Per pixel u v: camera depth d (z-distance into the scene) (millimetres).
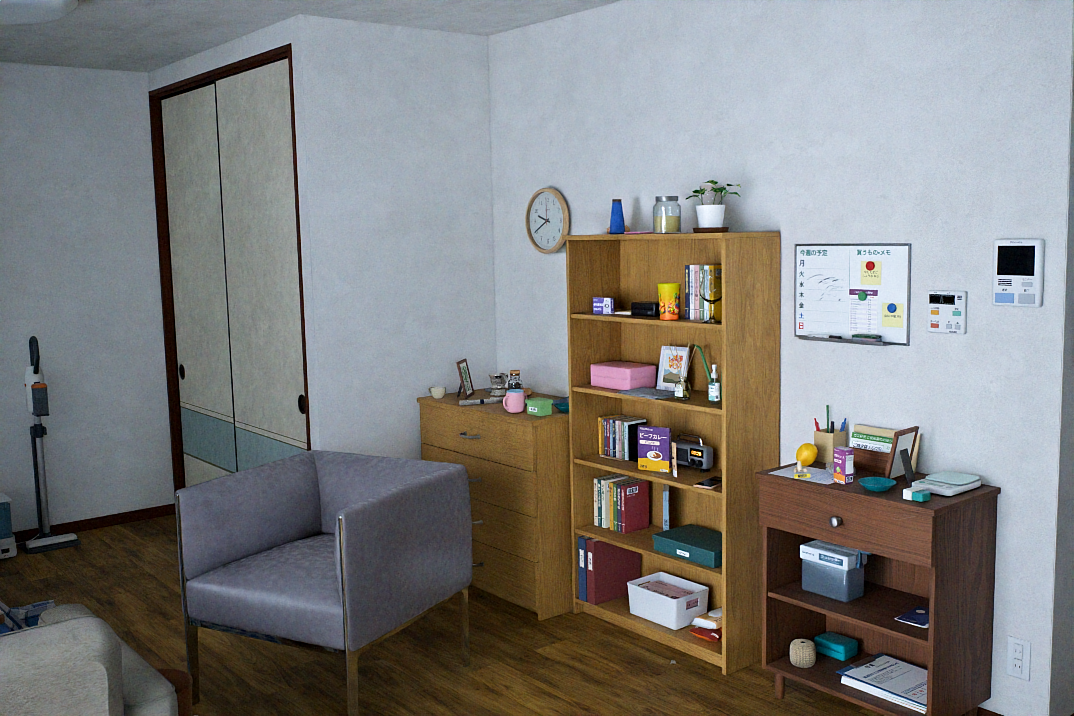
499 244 4851
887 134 3249
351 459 3817
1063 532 2982
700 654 3737
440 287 4722
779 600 3414
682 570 4091
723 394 3487
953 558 2946
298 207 4351
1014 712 3096
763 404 3607
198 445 5630
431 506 3450
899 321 3271
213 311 5295
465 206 4772
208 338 5380
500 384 4655
